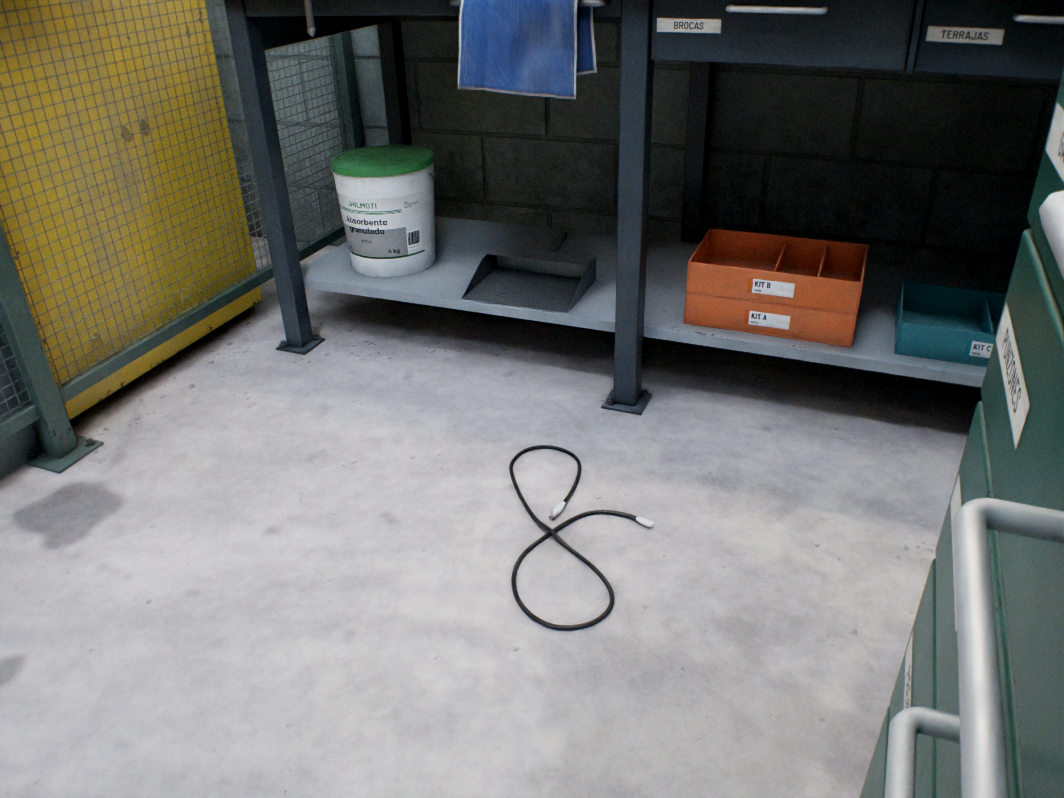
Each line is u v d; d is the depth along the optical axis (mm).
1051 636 248
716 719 1099
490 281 1985
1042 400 312
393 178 1898
